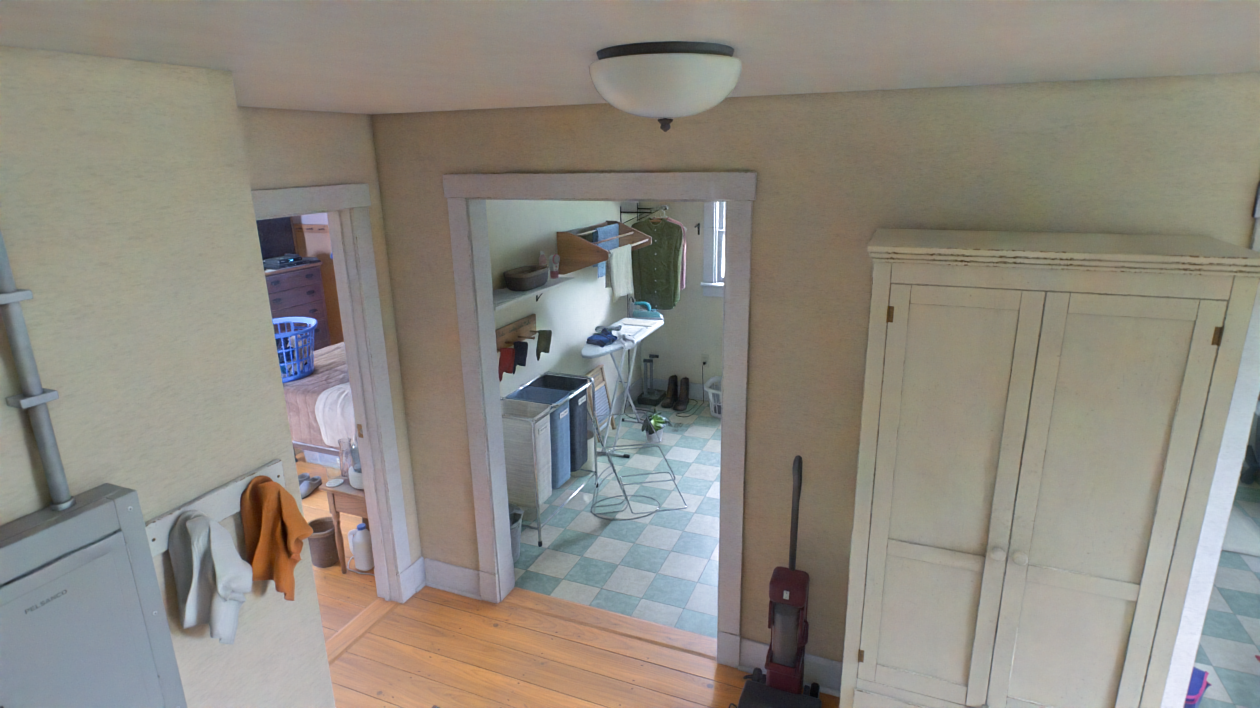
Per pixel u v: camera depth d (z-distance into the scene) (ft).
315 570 12.340
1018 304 6.005
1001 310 6.089
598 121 8.599
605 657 10.082
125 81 4.227
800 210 7.934
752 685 9.116
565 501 13.877
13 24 3.108
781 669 8.753
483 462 10.682
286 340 16.707
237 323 5.077
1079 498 6.237
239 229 5.028
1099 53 4.719
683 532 13.367
